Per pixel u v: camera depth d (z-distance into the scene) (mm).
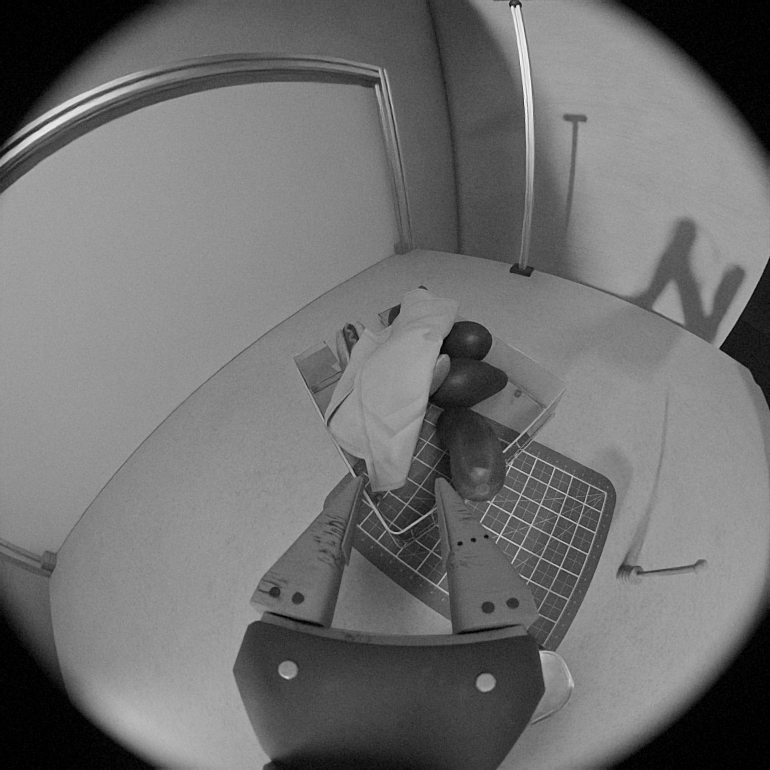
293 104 291
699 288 429
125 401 317
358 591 180
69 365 202
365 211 600
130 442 341
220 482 285
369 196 582
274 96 254
